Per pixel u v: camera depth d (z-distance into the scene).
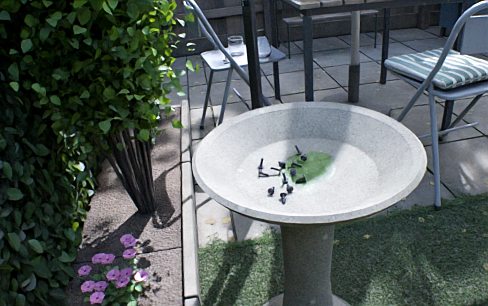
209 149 0.802
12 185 1.061
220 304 1.199
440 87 1.329
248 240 1.442
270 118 0.920
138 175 1.504
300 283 0.887
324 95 2.570
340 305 1.091
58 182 1.365
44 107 1.246
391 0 1.571
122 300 1.114
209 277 1.308
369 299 1.157
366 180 0.737
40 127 1.212
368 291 1.176
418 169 0.646
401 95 2.453
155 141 2.194
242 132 0.885
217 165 0.778
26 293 1.033
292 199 0.712
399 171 0.691
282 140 0.905
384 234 1.394
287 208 0.690
